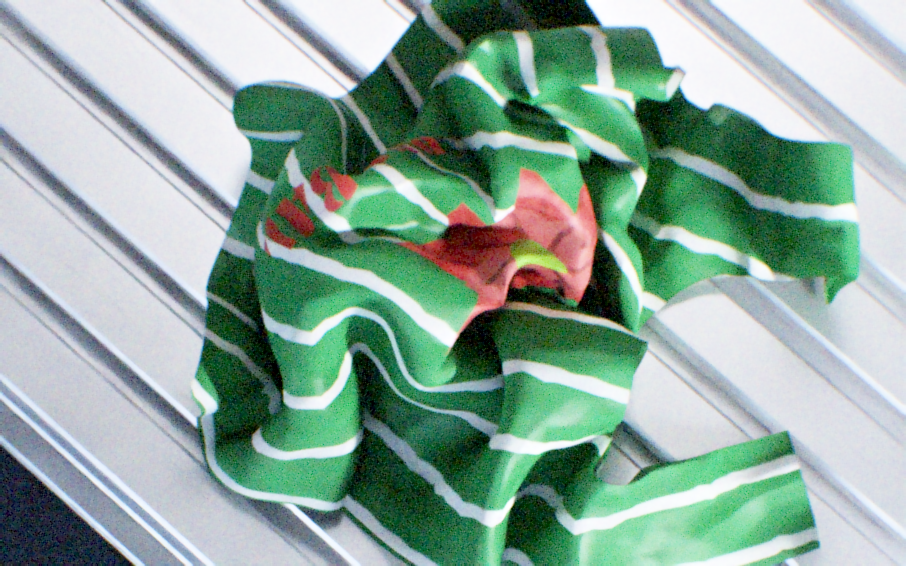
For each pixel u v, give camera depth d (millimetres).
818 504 905
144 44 932
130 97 929
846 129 934
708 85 930
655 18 934
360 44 932
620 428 922
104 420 909
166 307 916
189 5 934
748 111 928
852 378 923
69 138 926
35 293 929
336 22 933
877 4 935
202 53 933
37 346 914
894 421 922
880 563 902
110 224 926
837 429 910
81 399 911
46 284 917
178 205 922
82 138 926
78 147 926
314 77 930
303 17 935
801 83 931
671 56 932
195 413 910
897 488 906
